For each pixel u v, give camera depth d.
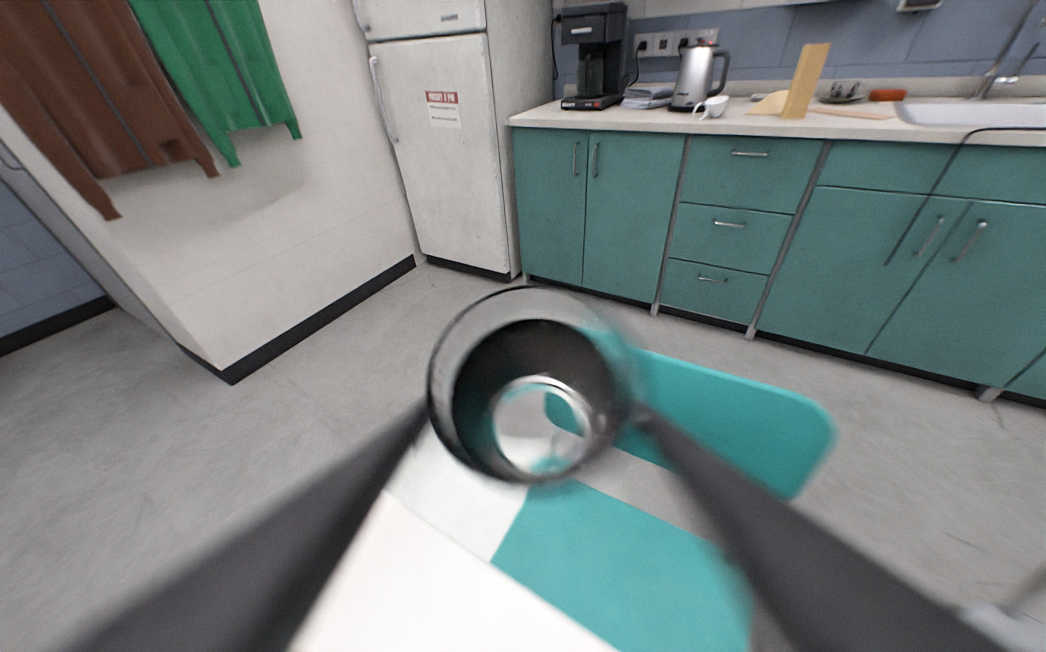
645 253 1.771
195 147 1.369
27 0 0.989
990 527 1.088
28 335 2.198
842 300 1.452
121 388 1.851
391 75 1.853
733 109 1.500
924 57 1.375
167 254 1.461
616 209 1.721
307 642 0.394
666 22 1.697
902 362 1.466
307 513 0.078
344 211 2.038
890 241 1.275
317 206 1.905
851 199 1.266
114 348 2.121
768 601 0.064
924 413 1.398
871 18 1.387
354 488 0.088
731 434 0.550
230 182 1.566
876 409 1.427
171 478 1.427
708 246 1.603
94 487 1.422
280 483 1.375
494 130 1.764
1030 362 1.268
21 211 2.054
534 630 0.387
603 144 1.587
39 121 1.061
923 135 1.088
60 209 1.506
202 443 1.546
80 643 0.051
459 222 2.188
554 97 2.139
